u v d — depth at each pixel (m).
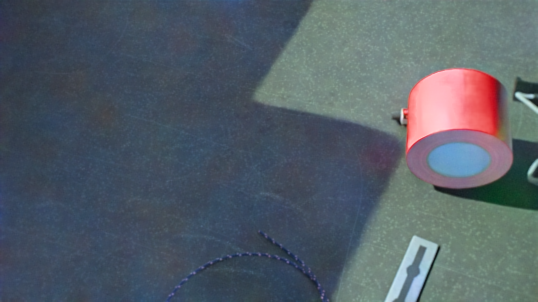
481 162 0.921
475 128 0.848
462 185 0.947
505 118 0.885
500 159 0.887
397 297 0.865
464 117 0.858
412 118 0.917
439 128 0.861
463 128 0.849
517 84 0.826
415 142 0.884
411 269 0.886
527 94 0.827
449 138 0.867
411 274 0.882
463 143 0.961
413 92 0.942
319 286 0.878
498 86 0.905
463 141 0.868
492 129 0.855
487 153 0.881
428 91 0.909
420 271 0.884
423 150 0.895
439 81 0.905
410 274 0.882
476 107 0.867
